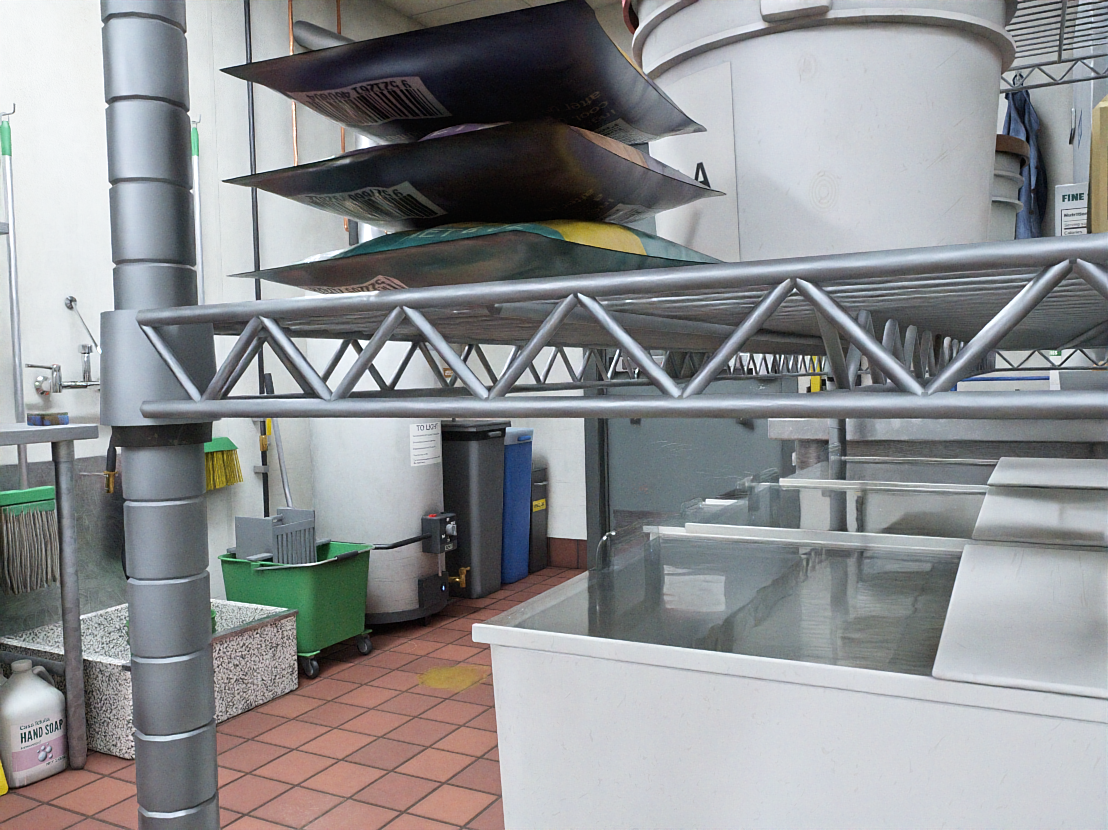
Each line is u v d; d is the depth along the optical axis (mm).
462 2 4243
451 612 3775
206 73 3321
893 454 1513
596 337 528
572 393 4524
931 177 412
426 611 3537
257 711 2697
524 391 541
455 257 270
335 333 392
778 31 407
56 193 2810
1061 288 262
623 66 294
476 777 2216
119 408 283
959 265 172
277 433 3385
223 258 3391
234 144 3438
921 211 412
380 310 236
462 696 2780
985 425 1330
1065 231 1065
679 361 796
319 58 277
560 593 4059
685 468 4347
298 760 2340
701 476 4312
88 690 2426
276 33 3629
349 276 295
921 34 402
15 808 2110
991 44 427
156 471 289
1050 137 3512
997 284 249
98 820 2046
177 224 291
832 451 1346
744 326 192
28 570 2621
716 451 4271
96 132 2930
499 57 269
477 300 222
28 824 2032
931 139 410
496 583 4115
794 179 413
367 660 3158
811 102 407
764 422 4159
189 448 295
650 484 4435
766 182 419
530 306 241
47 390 2750
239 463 3378
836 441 1341
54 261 2804
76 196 2869
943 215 417
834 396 184
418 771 2257
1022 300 168
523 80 279
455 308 278
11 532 2588
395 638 3417
